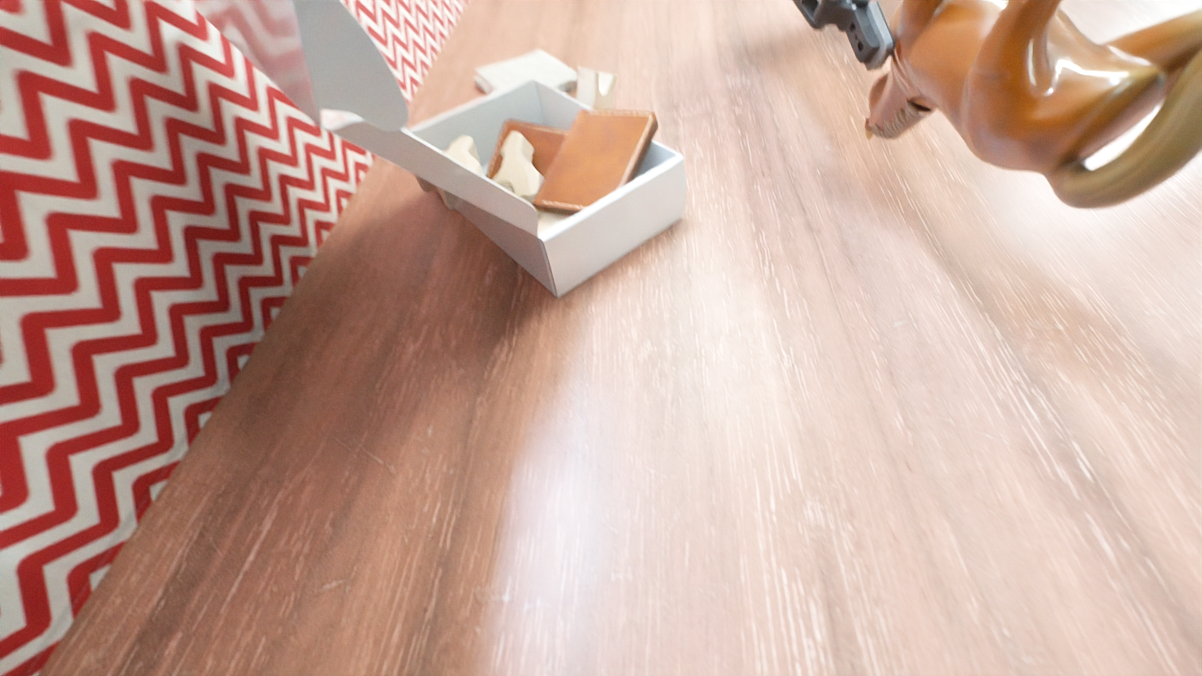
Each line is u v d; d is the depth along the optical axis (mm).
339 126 216
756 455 291
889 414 301
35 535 251
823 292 367
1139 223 384
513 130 463
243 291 368
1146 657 223
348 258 435
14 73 245
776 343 341
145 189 302
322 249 446
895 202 424
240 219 367
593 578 256
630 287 386
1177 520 255
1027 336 329
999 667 223
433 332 373
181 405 322
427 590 260
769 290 372
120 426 288
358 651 246
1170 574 241
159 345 309
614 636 240
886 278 370
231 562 278
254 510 296
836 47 613
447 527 279
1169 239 372
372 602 259
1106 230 383
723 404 314
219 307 349
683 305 370
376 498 294
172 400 316
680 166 387
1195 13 205
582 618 246
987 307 346
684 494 280
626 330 359
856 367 324
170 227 316
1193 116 199
